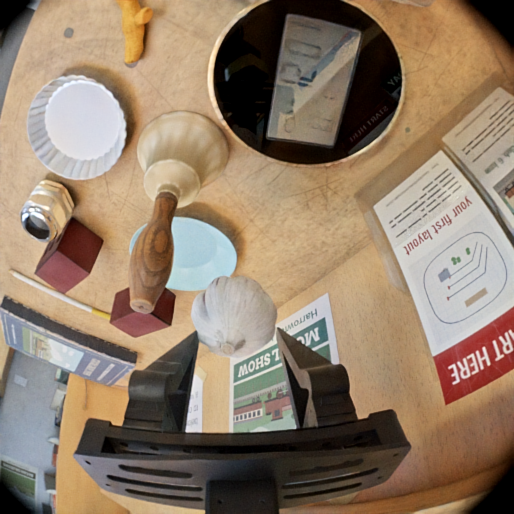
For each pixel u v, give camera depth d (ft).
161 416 0.397
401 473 0.618
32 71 0.568
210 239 1.092
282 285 1.325
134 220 1.030
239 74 0.611
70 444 1.889
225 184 0.936
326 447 0.374
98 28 0.526
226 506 0.281
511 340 0.472
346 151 0.768
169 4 0.511
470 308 0.599
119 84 0.663
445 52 0.562
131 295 0.489
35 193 0.784
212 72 0.605
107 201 0.960
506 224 0.572
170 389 0.454
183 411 0.523
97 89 0.659
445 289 0.679
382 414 0.388
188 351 0.578
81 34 0.527
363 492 0.672
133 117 0.745
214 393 1.580
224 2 0.520
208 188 0.945
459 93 0.652
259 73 0.610
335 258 1.202
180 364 0.520
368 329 0.984
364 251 1.146
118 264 1.202
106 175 0.882
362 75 0.600
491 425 0.479
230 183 0.933
